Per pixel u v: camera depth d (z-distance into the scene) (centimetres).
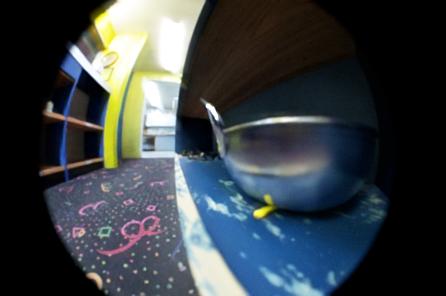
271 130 6.2
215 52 20.2
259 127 6.8
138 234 17.1
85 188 24.3
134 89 160.7
